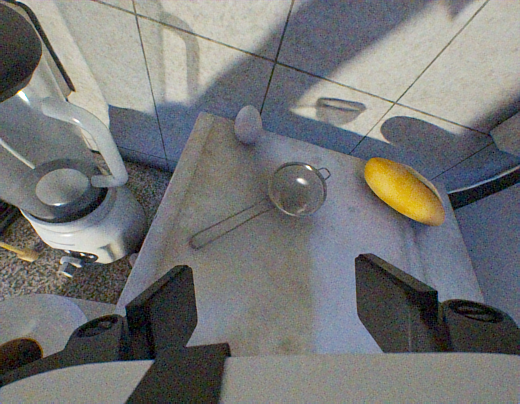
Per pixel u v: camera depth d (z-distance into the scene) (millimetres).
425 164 430
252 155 312
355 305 245
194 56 321
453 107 326
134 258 418
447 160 413
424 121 352
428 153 406
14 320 205
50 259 429
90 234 348
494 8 231
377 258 87
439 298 274
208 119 325
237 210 266
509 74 279
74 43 333
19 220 448
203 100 384
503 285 353
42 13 304
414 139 384
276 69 319
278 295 231
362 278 90
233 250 242
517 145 312
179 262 224
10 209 418
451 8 236
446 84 301
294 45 289
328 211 297
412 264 288
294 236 268
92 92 406
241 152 310
